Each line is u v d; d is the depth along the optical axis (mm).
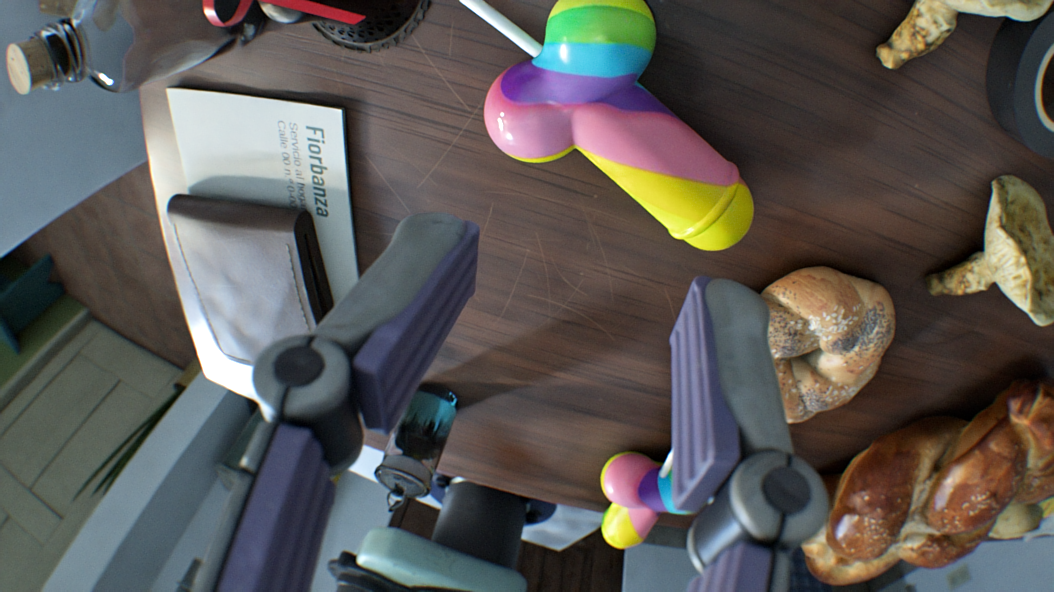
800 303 181
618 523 276
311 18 128
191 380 1543
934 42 128
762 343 68
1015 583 975
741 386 59
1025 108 129
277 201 214
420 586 401
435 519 1619
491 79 174
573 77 139
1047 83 137
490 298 227
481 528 460
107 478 1121
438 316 71
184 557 1148
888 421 242
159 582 1037
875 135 164
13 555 828
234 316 230
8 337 1314
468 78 175
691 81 165
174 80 189
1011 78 127
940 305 197
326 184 204
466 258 78
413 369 64
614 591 1531
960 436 211
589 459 286
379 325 59
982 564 1151
